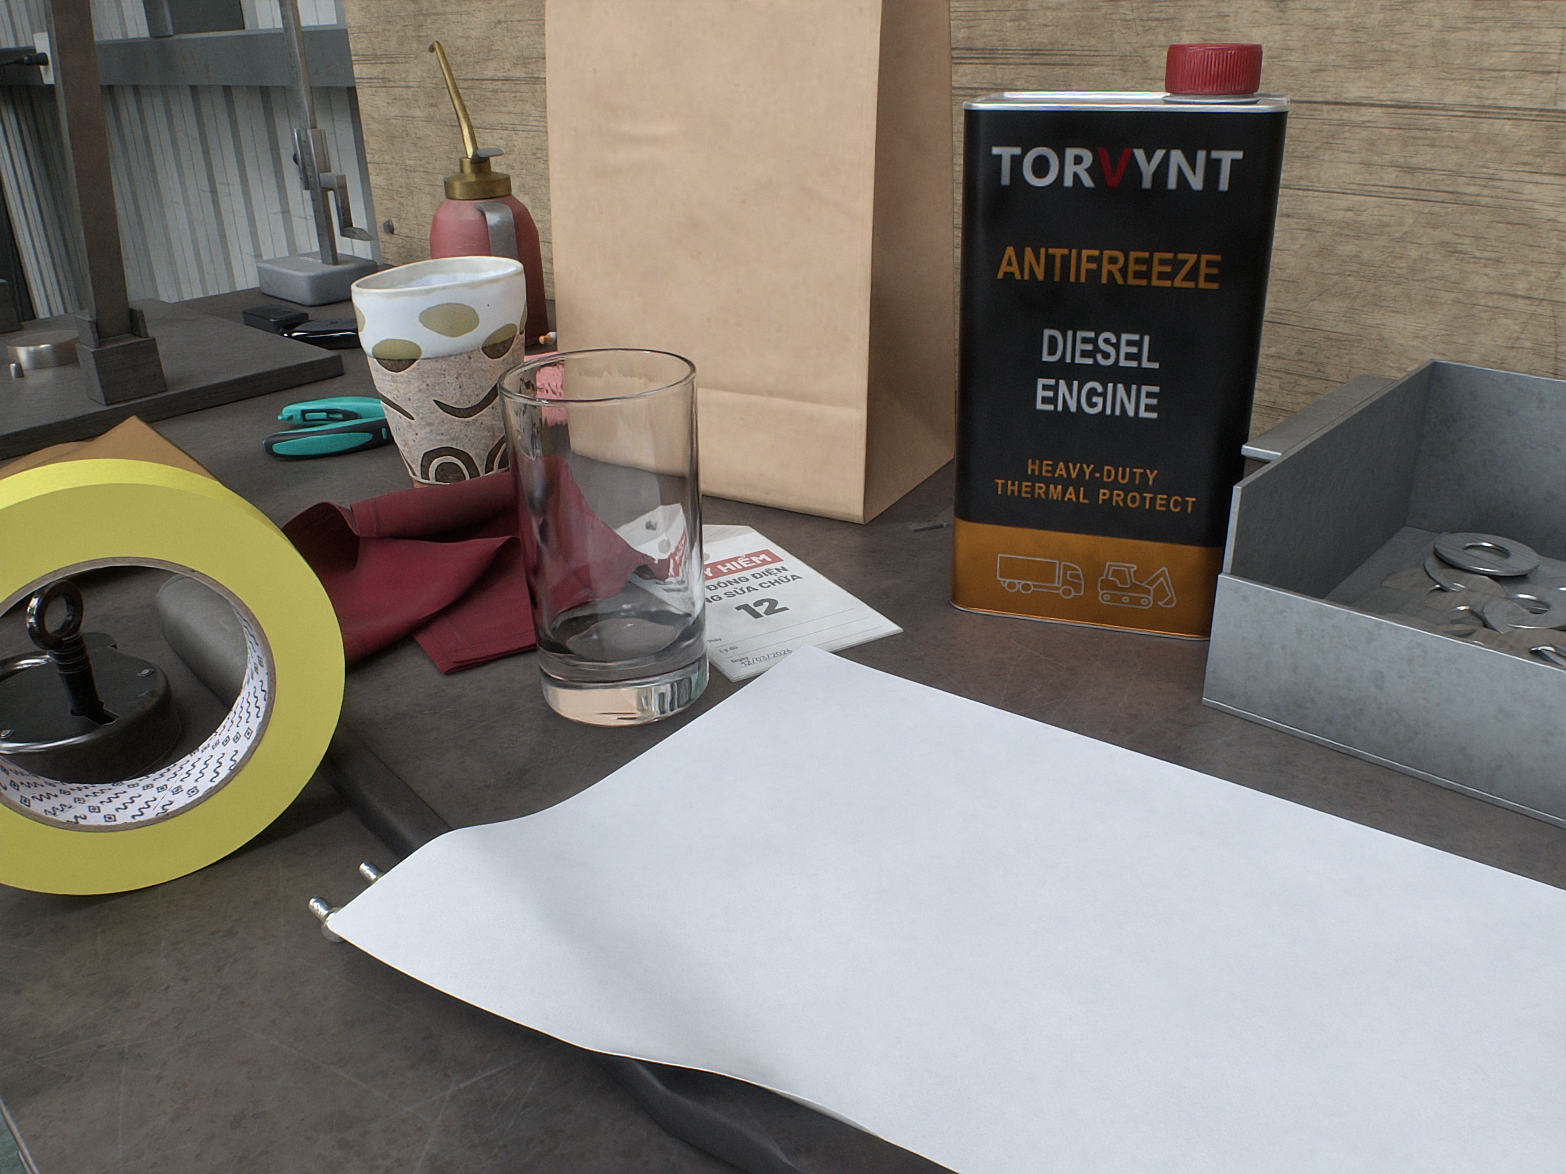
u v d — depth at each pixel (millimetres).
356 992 314
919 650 472
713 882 350
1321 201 584
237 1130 274
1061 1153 262
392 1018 305
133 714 402
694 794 389
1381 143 556
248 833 365
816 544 568
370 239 1040
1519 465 519
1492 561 489
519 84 1003
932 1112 274
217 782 354
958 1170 259
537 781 399
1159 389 438
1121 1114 271
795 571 538
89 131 691
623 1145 269
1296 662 400
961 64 701
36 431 730
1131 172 412
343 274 1091
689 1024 290
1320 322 603
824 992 309
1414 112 541
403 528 530
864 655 470
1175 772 392
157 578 556
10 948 331
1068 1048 289
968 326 454
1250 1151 261
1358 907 330
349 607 516
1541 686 349
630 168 585
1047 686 445
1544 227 519
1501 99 515
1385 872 343
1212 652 420
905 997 306
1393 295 574
